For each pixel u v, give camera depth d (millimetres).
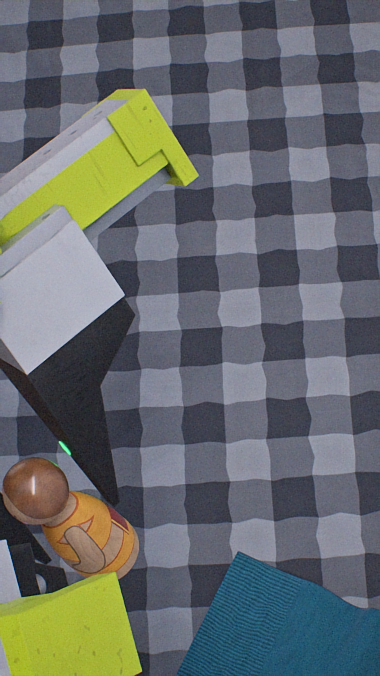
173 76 833
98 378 379
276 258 774
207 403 741
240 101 821
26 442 740
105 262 782
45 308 363
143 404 744
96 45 848
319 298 762
